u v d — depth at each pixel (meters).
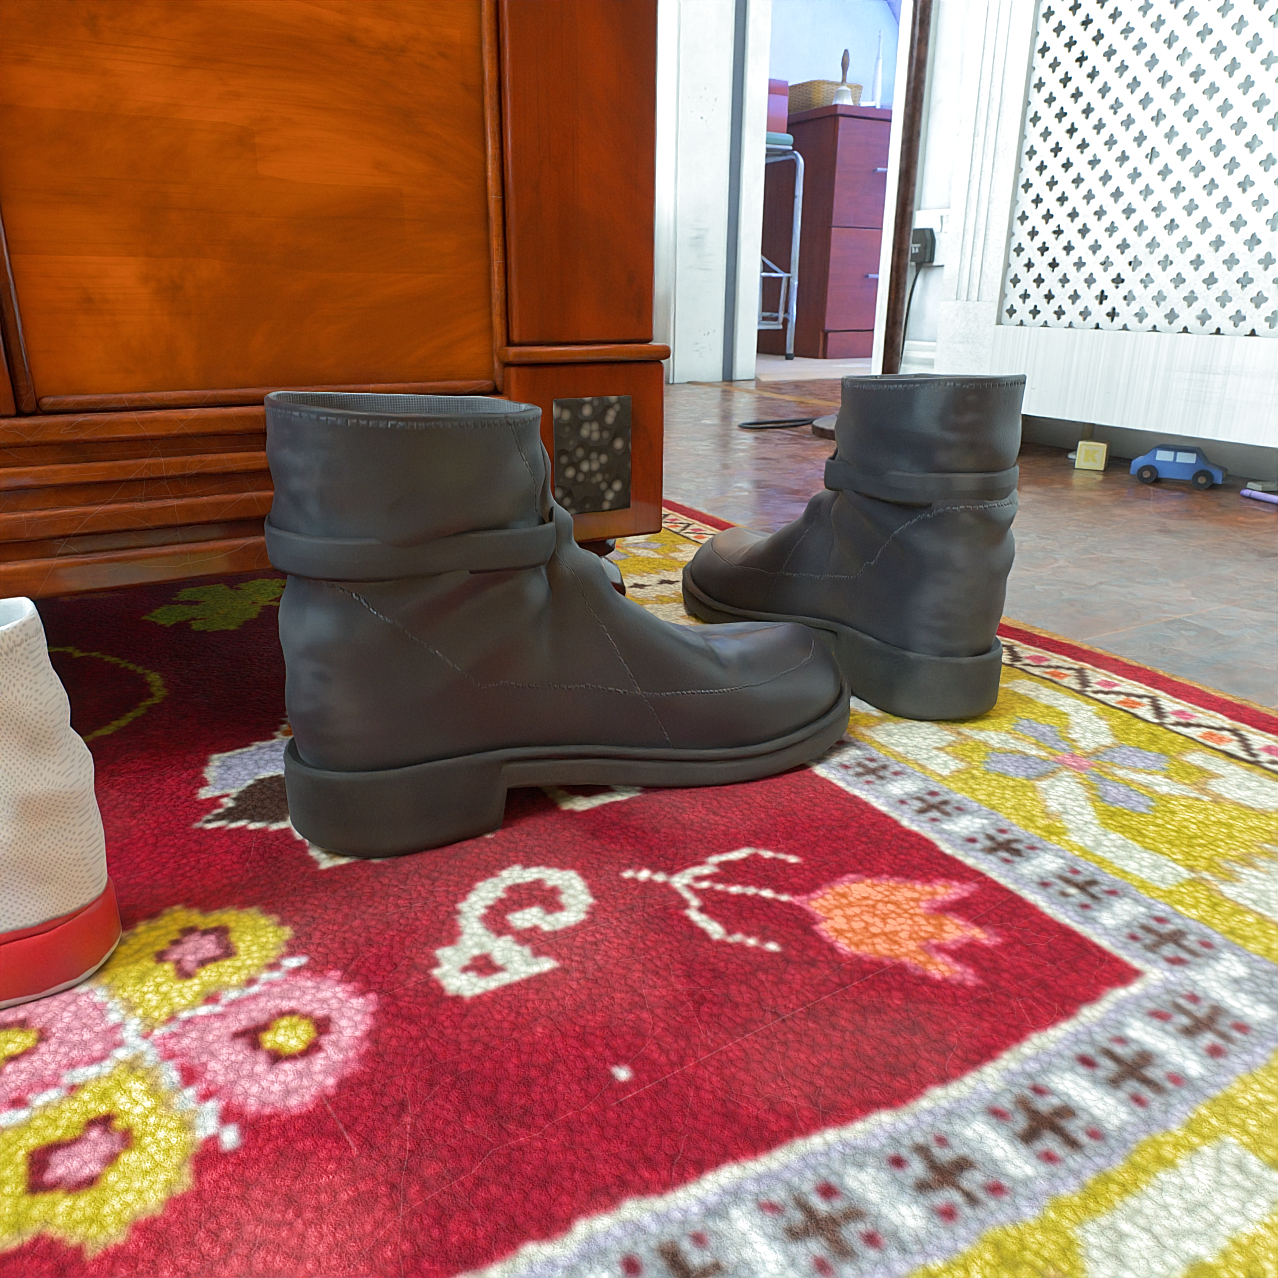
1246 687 0.588
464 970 0.325
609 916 0.354
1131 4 1.119
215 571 0.419
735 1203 0.244
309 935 0.342
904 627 0.510
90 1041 0.294
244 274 0.405
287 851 0.393
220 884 0.371
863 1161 0.256
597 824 0.415
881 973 0.326
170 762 0.465
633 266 0.475
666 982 0.321
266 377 0.421
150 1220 0.238
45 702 0.291
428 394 0.451
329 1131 0.263
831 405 1.982
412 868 0.382
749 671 0.453
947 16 1.561
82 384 0.388
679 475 1.232
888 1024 0.303
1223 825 0.418
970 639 0.499
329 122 0.404
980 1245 0.233
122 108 0.369
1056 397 1.270
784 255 3.179
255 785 0.444
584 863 0.387
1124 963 0.332
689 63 2.198
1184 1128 0.267
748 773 0.447
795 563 0.595
